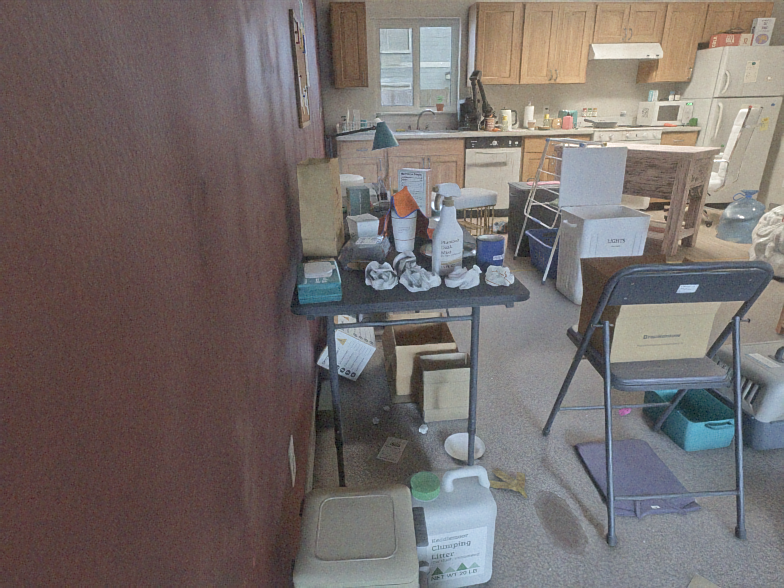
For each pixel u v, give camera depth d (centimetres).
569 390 208.9
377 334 262.7
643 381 133.7
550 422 174.4
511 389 210.5
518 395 206.1
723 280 125.8
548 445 175.6
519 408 197.3
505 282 121.7
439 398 186.7
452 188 127.0
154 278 43.7
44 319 27.8
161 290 45.2
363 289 124.5
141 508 38.5
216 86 70.1
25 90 27.3
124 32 40.6
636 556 132.1
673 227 378.0
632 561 130.6
